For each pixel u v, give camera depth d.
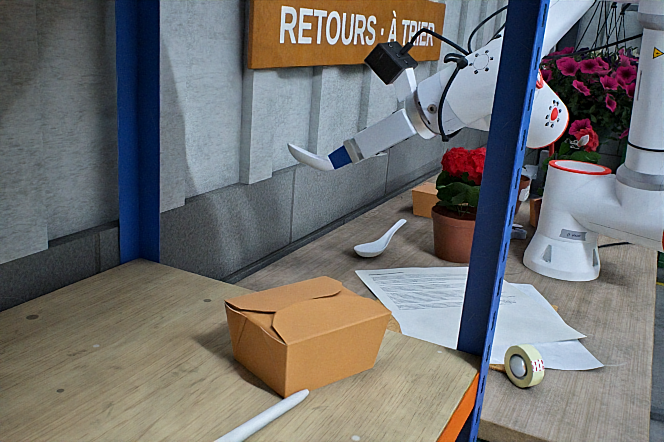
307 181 1.331
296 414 0.573
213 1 0.981
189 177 1.014
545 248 1.272
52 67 0.746
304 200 1.336
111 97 0.836
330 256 1.277
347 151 0.888
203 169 1.042
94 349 0.653
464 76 0.794
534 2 0.601
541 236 1.286
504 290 1.167
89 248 0.824
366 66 1.516
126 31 0.801
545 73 2.328
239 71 1.077
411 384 0.636
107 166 0.854
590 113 2.261
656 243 1.130
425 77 1.934
